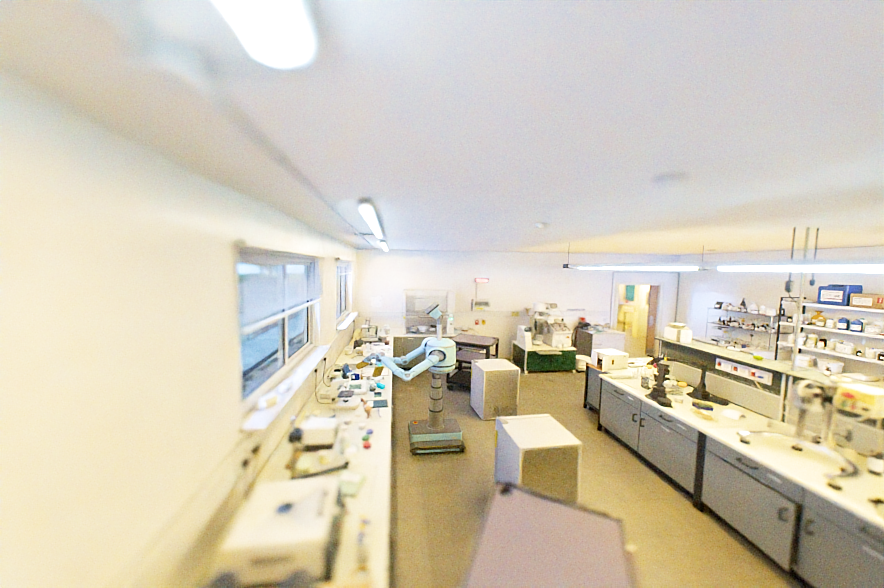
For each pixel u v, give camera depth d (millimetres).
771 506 1930
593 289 6567
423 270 6160
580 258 6489
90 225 765
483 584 1074
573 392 4721
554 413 4024
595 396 4011
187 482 1144
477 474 2812
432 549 2057
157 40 484
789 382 2430
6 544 608
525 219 2179
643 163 1010
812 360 4365
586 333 6108
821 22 432
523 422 2507
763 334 5194
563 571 1124
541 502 1455
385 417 2493
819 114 683
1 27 461
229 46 495
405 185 1319
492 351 6425
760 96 616
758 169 1054
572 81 575
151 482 972
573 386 4964
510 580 1089
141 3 416
